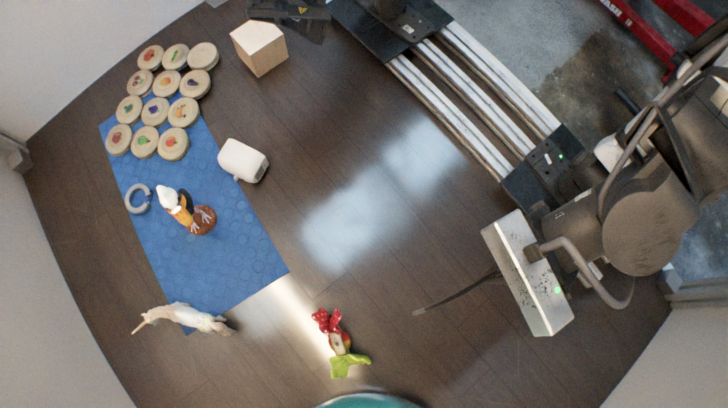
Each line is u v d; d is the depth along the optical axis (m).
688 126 0.225
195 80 0.726
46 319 0.504
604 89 1.700
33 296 0.508
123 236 0.658
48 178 0.686
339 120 0.730
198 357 0.605
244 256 0.652
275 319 0.629
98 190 0.682
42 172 0.689
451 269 0.659
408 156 0.713
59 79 0.671
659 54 1.691
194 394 0.586
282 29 0.789
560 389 0.599
